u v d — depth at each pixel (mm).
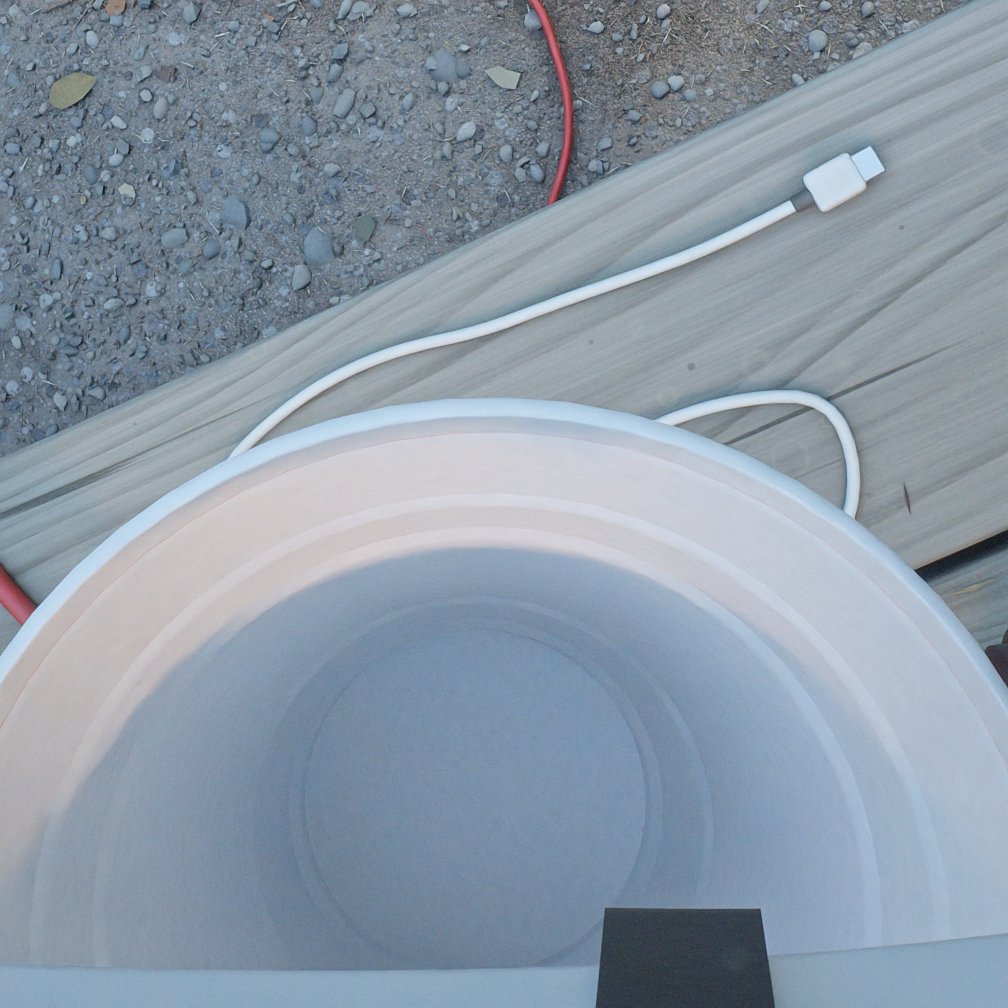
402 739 186
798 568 98
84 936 105
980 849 90
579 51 1244
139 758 113
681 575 114
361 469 100
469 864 179
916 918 97
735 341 385
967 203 371
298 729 176
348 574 123
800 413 376
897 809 100
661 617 130
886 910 103
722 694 134
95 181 1390
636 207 402
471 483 105
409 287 421
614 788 181
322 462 98
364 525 108
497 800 182
